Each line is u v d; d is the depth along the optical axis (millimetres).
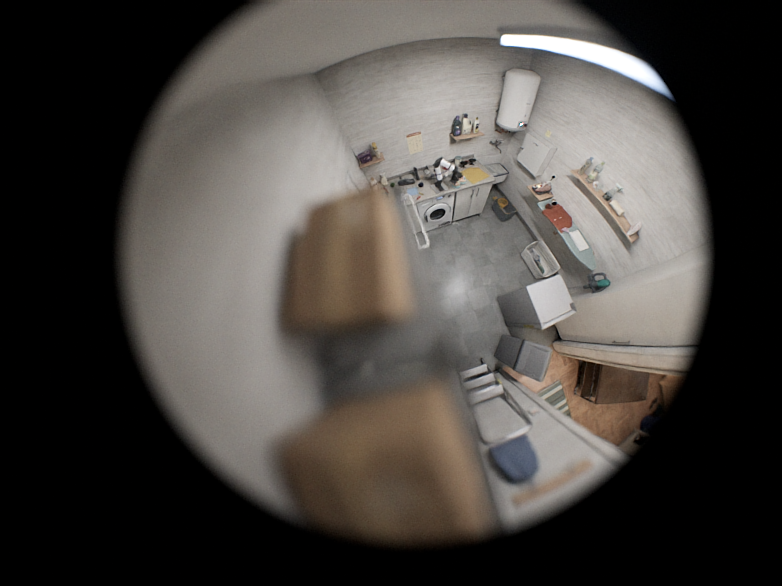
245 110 256
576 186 1275
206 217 174
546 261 2057
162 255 88
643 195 589
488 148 2117
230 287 204
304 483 80
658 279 419
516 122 1388
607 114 608
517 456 378
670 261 414
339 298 261
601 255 1172
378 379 325
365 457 107
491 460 456
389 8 148
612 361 706
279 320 298
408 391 287
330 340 387
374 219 327
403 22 266
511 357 1327
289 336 308
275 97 389
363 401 282
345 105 1214
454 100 1403
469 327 1965
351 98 1170
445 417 186
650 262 621
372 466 101
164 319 73
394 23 261
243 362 174
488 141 1998
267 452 109
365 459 106
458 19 273
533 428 558
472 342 1870
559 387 1305
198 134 136
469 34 626
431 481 85
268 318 271
